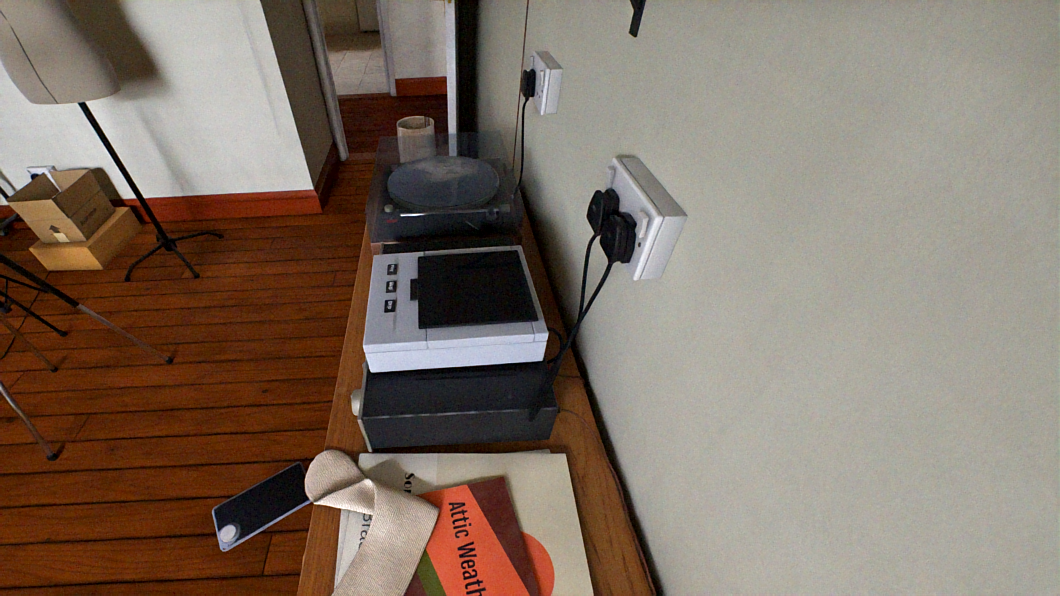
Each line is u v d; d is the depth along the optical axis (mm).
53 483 1343
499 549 526
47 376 1663
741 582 371
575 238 784
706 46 382
